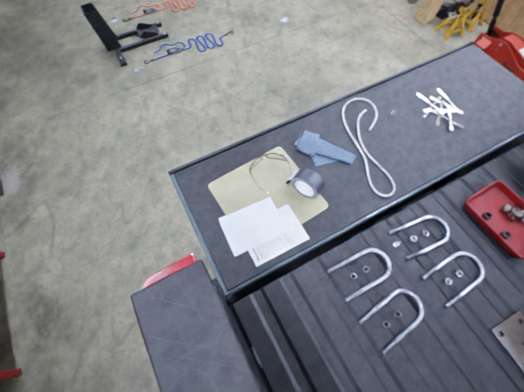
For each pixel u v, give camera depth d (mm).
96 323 1734
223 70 2700
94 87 2616
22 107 2514
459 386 833
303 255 1052
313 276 976
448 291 957
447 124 1263
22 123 2434
